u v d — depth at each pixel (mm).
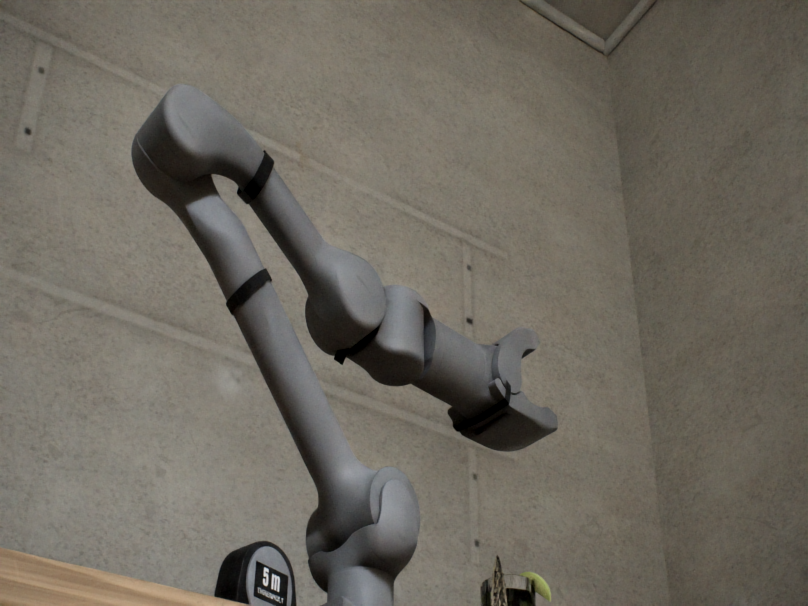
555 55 2609
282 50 2032
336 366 1806
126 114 1749
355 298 964
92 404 1510
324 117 2029
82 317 1555
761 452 1947
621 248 2453
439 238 2090
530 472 1986
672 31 2513
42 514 1406
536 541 1926
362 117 2094
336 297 960
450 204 2151
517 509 1929
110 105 1736
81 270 1584
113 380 1545
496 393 1077
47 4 1740
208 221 894
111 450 1500
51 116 1659
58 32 1731
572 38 2689
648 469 2197
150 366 1590
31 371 1475
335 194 1966
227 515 1570
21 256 1534
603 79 2701
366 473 895
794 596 1803
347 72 2120
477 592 1797
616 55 2716
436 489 1832
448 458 1877
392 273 1974
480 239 2164
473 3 2484
